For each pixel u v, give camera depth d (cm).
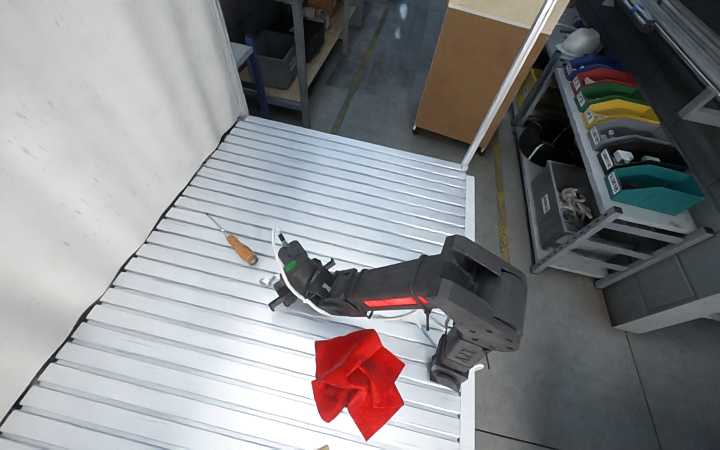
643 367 151.3
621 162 145.6
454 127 216.5
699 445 134.0
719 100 110.5
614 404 139.7
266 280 67.4
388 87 272.1
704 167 133.9
